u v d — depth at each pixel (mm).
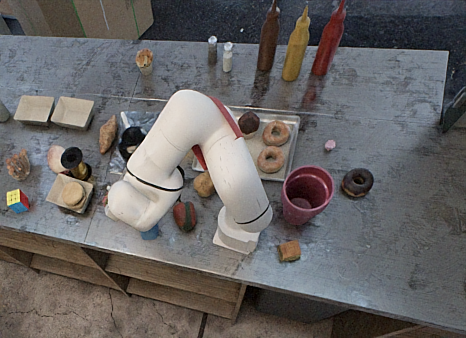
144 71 1171
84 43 1296
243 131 992
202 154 590
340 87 1020
